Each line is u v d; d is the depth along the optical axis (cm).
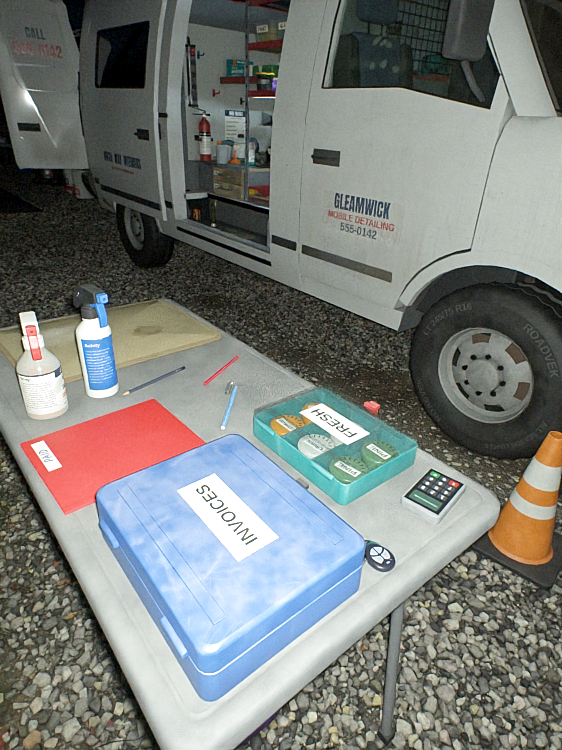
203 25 348.0
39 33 439.4
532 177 165.9
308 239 258.9
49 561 156.9
